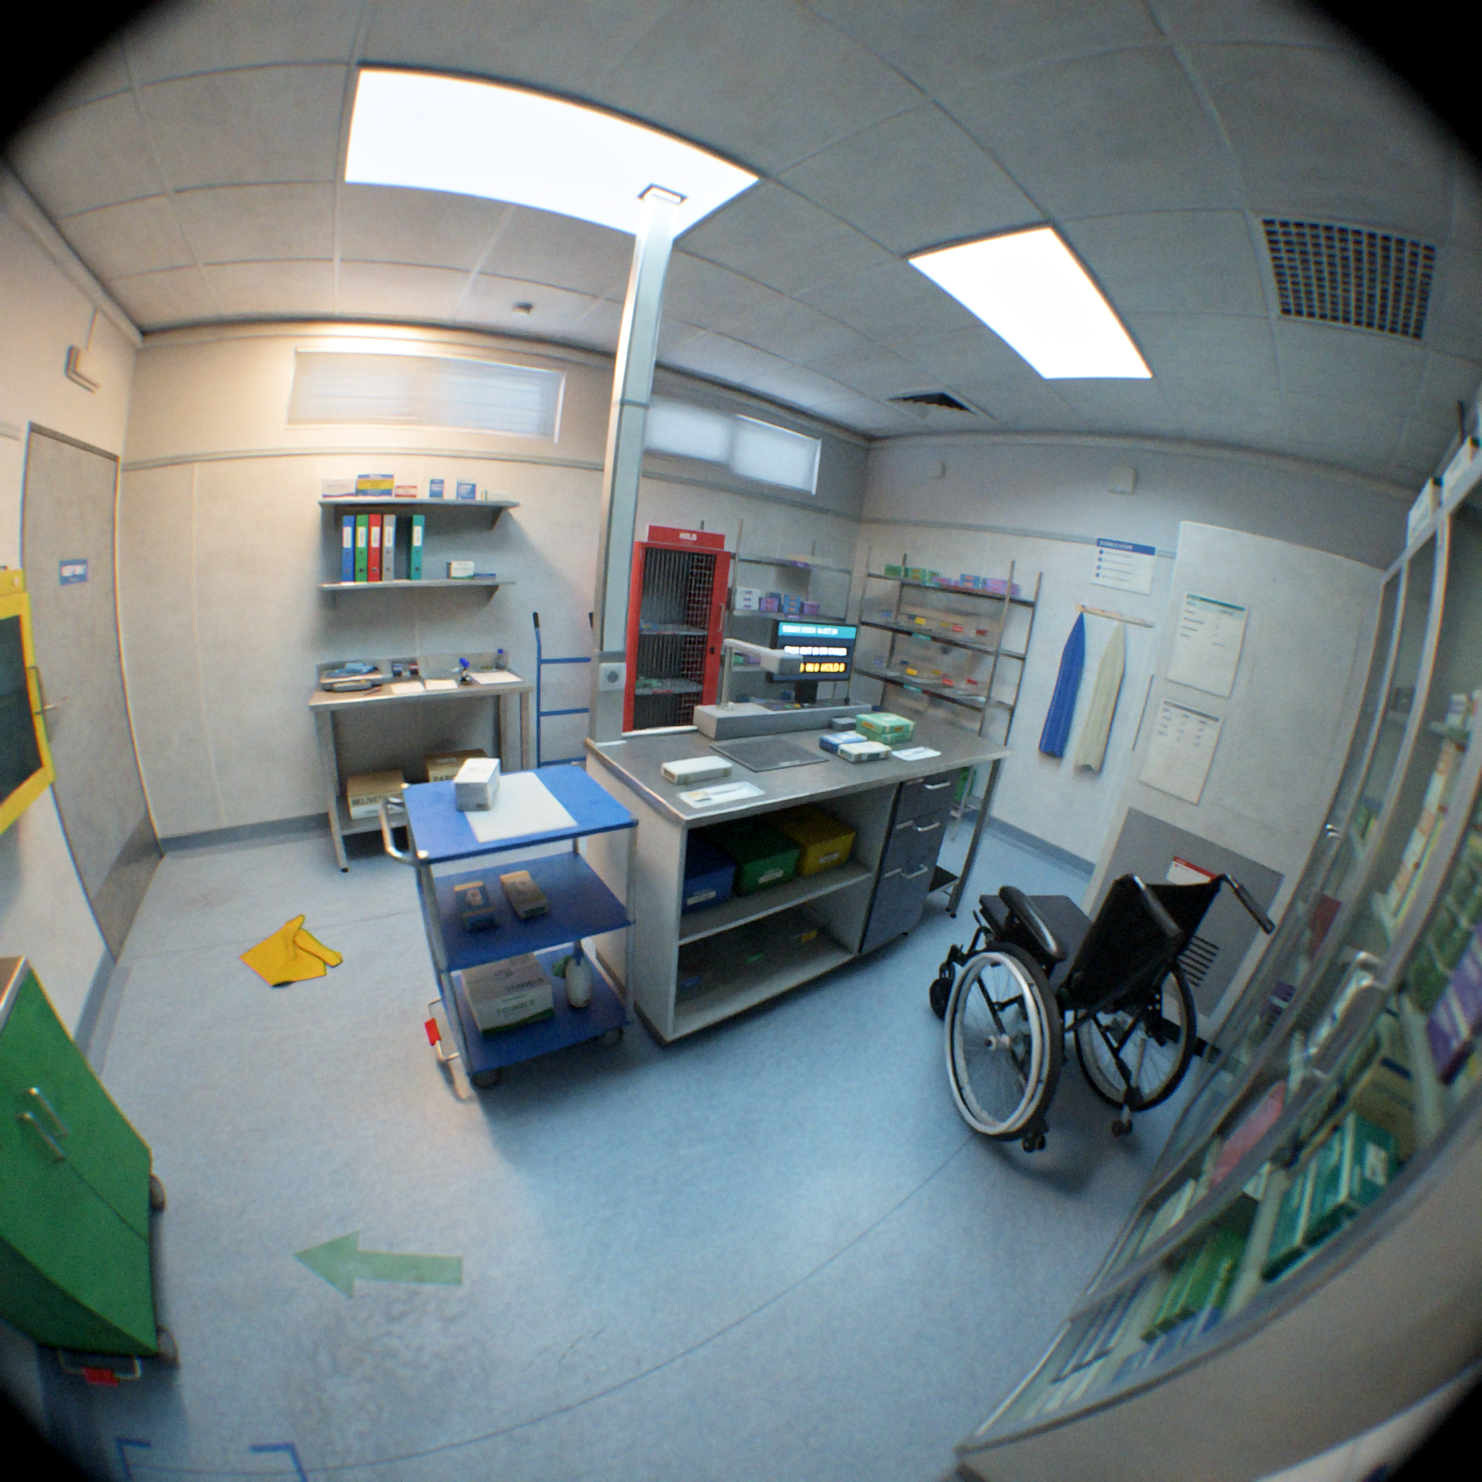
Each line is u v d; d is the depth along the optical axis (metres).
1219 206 0.575
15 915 0.698
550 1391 0.647
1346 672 1.120
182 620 1.831
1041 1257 0.986
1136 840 1.850
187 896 1.816
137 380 1.211
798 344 2.364
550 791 1.493
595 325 2.246
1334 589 1.107
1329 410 1.141
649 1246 1.044
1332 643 1.149
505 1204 1.080
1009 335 1.775
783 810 2.094
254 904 1.922
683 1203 1.175
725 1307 0.908
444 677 2.622
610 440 1.449
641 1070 1.598
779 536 3.829
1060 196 0.838
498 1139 1.263
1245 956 1.479
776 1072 1.648
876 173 0.967
